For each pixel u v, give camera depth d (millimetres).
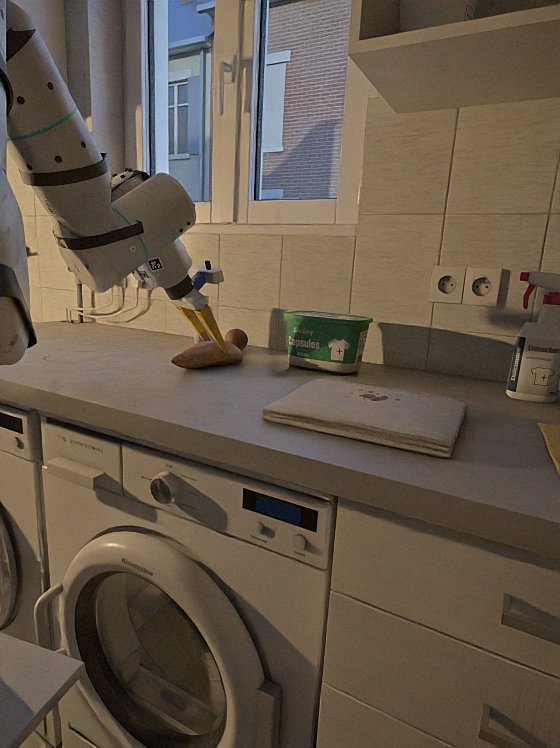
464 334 1035
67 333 1338
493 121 937
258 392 822
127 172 797
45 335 1286
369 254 1104
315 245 1165
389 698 584
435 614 534
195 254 1343
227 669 678
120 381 847
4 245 302
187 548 752
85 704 967
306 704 680
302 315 996
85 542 867
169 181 736
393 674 575
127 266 713
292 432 632
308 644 658
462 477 519
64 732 1033
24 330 349
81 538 870
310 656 660
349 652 601
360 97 1160
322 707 638
